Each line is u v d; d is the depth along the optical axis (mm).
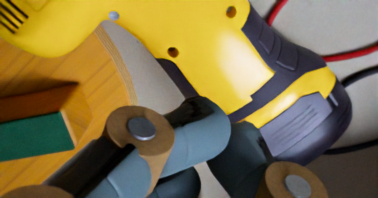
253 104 246
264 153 118
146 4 228
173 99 313
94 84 296
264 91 244
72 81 297
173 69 242
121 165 86
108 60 288
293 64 248
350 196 330
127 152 88
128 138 92
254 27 238
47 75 298
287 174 112
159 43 235
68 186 81
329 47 285
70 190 80
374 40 280
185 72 240
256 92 244
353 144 312
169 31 231
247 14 237
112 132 91
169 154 97
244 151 115
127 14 232
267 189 107
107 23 295
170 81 307
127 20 234
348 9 274
